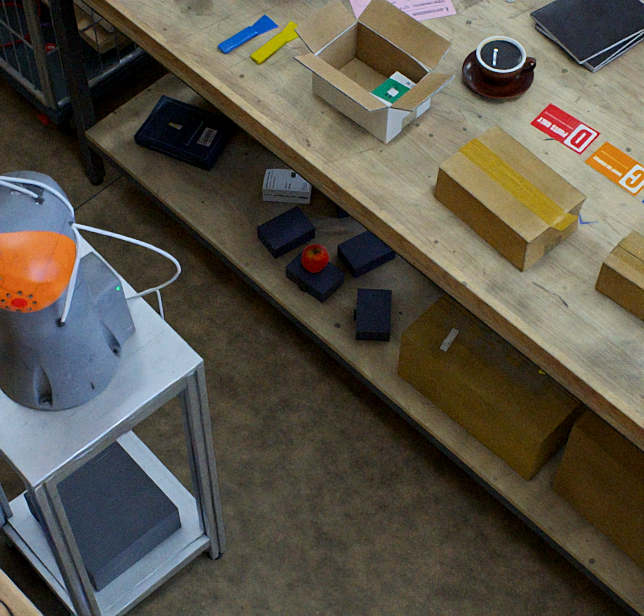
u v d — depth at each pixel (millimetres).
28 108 3950
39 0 3862
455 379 2998
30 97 3708
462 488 3306
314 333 3278
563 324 2539
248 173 3518
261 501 3284
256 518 3260
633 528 2862
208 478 2863
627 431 2423
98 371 2411
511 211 2558
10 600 2198
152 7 2976
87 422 2404
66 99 3662
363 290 3274
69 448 2376
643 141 2780
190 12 2968
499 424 2978
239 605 3141
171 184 3497
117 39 3769
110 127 3599
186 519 3094
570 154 2760
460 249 2630
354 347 3238
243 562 3199
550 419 2932
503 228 2560
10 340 2312
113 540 2956
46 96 3623
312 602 3146
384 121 2718
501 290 2580
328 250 3389
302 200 3456
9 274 2071
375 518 3262
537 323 2540
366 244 3347
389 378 3193
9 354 2350
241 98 2781
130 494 3015
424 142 2773
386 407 3425
